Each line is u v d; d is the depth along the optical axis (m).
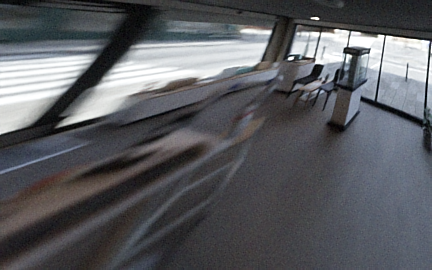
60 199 1.289
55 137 2.728
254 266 1.314
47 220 1.196
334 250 1.319
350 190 1.568
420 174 1.766
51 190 1.353
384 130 2.256
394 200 1.540
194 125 2.552
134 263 1.461
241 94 3.280
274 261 1.313
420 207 1.541
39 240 1.124
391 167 1.769
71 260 1.563
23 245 1.114
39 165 2.344
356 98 2.474
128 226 1.289
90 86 2.817
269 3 1.611
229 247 1.400
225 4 2.571
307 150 1.917
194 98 3.023
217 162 1.950
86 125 2.881
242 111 1.629
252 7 2.420
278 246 1.356
